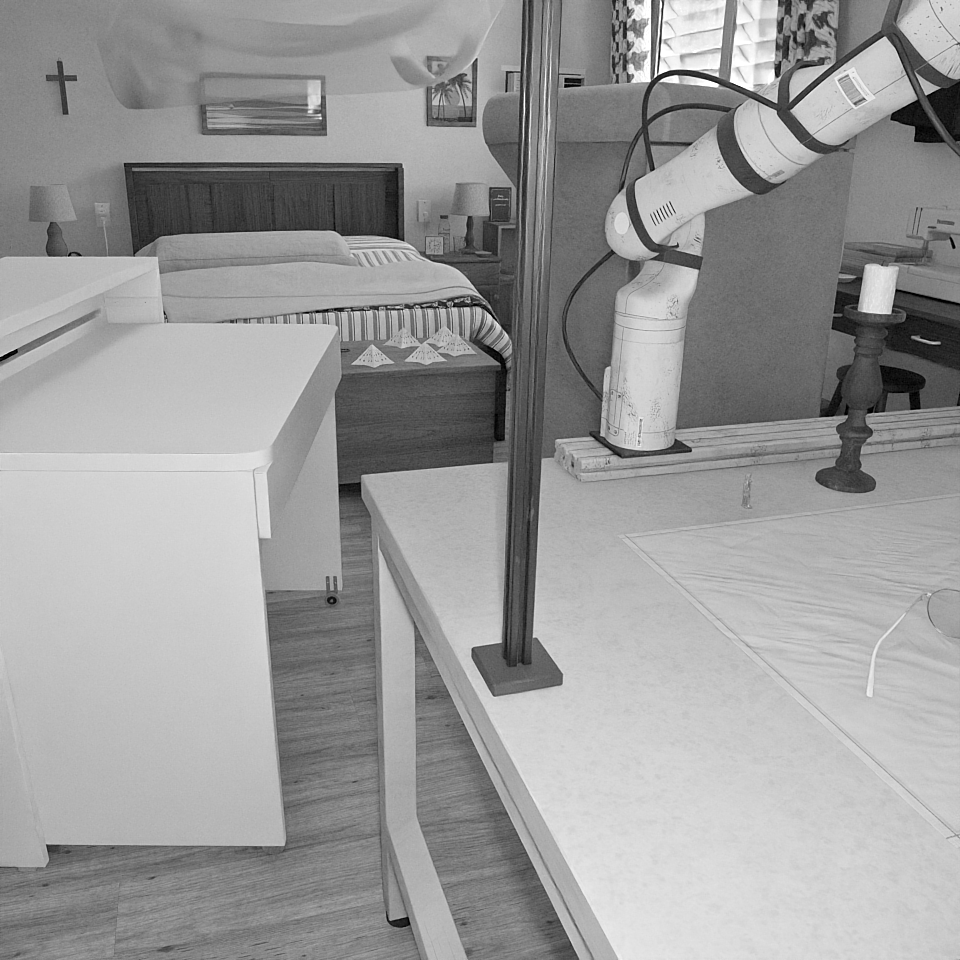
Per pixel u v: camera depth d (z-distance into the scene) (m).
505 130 2.395
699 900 0.505
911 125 2.930
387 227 5.137
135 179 4.655
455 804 1.644
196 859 1.500
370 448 2.966
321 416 1.792
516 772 0.616
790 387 2.561
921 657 0.752
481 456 3.098
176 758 1.407
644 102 0.969
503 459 3.446
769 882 0.518
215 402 1.459
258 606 1.311
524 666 0.712
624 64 4.659
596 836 0.553
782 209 2.304
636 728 0.657
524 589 0.693
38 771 1.409
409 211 5.182
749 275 2.297
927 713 0.676
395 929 1.375
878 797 0.588
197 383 1.571
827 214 2.434
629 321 1.098
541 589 0.861
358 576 2.503
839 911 0.498
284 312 3.294
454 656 0.756
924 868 0.528
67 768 1.408
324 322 3.311
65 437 1.278
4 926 1.353
